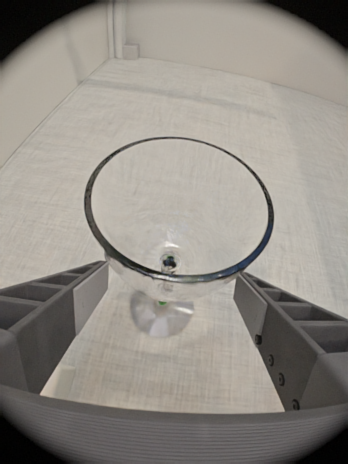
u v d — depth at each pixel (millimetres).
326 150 430
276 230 296
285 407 51
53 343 57
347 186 374
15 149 318
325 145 441
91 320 208
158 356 198
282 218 309
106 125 377
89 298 82
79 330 73
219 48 544
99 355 192
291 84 591
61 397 154
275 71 570
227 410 180
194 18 487
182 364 197
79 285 73
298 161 391
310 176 372
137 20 502
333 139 463
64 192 286
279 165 376
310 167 387
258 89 551
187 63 589
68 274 80
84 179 302
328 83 563
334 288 259
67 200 280
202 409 179
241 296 95
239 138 404
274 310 66
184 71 554
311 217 318
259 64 562
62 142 340
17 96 289
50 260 234
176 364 197
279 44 508
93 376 182
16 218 256
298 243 289
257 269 260
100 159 328
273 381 60
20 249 236
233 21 480
